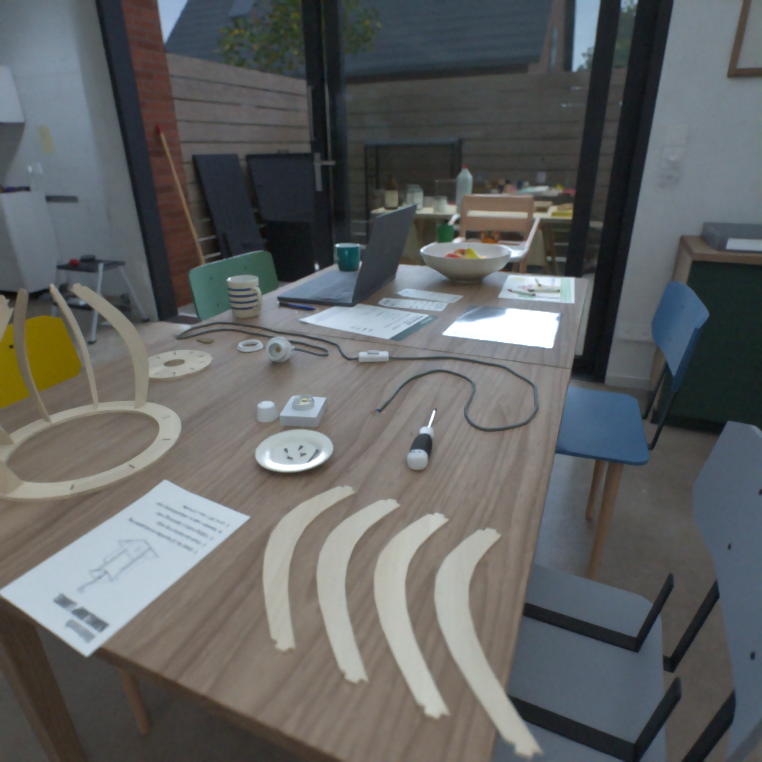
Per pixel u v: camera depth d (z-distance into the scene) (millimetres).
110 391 928
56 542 568
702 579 1460
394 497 635
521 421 805
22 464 713
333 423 808
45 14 3598
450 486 654
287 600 488
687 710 1119
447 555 543
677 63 2039
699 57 2004
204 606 486
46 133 4030
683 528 1657
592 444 1288
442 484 658
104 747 1067
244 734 1090
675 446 2108
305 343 1128
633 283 2426
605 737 642
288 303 1406
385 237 1405
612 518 1708
